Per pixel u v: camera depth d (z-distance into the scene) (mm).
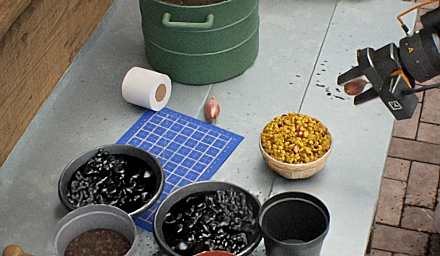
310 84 1830
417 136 2977
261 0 2080
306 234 1488
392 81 1426
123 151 1597
